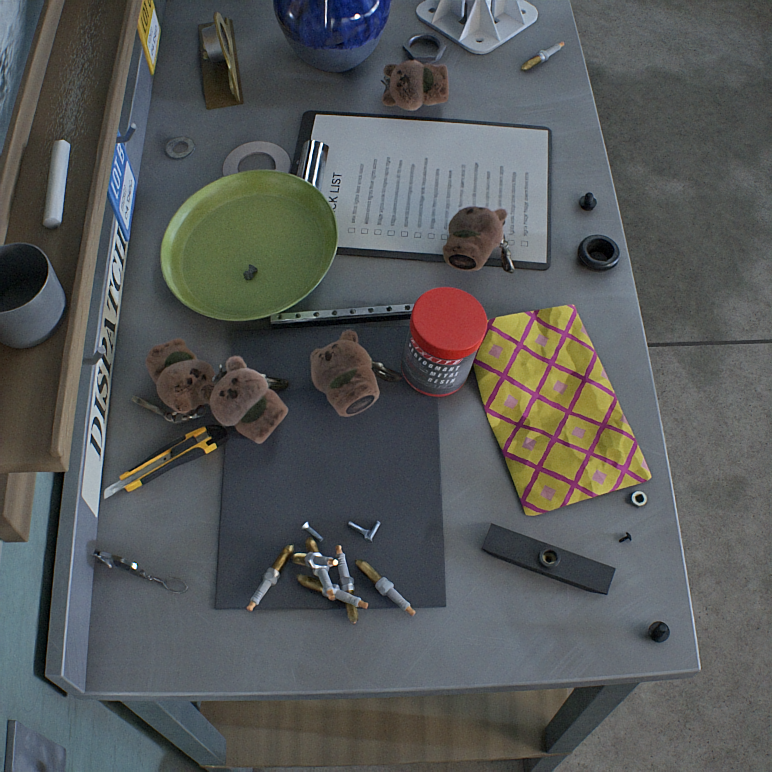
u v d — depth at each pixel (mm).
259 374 1018
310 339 1094
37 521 896
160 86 1304
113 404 1064
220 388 1000
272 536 982
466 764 1697
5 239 762
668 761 1683
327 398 1057
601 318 1103
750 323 2134
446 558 970
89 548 960
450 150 1224
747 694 1736
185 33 1358
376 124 1249
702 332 2125
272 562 969
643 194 2320
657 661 912
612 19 2638
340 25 1186
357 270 1142
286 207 1169
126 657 926
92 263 753
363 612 945
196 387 1019
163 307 1124
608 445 1014
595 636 926
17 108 794
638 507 987
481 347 1058
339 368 1017
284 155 1229
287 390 1063
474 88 1285
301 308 1118
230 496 1004
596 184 1199
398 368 1073
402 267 1143
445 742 1442
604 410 1044
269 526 988
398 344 1088
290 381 1069
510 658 919
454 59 1314
